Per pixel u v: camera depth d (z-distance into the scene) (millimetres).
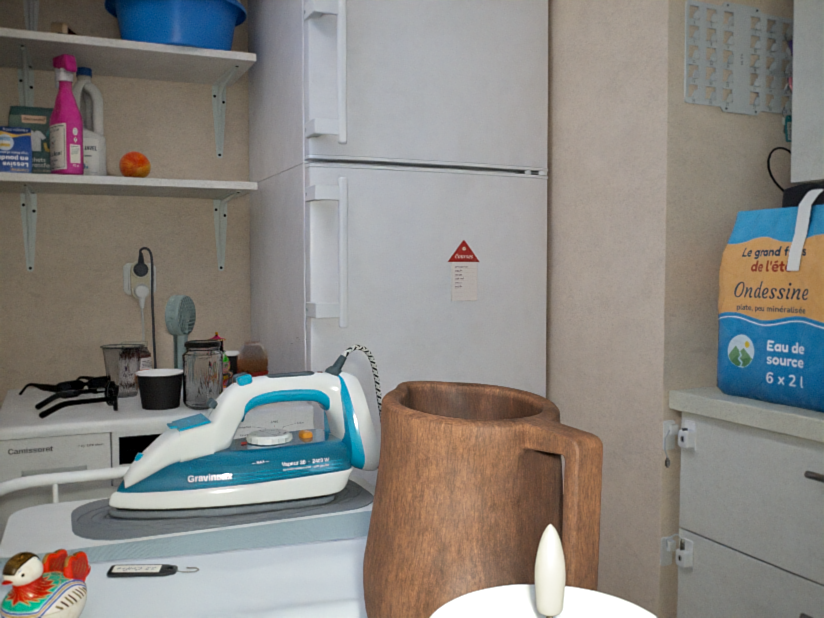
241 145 2250
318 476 899
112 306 2132
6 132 1748
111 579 655
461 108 1808
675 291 1607
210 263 2232
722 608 1515
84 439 1486
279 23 1881
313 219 1696
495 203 1859
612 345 1749
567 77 1876
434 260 1799
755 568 1441
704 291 1639
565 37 1879
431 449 439
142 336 2114
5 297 2025
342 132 1650
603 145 1760
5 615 534
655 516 1634
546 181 1927
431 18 1767
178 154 2182
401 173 1757
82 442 1485
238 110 2242
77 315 2097
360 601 583
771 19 1671
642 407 1664
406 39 1746
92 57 1910
